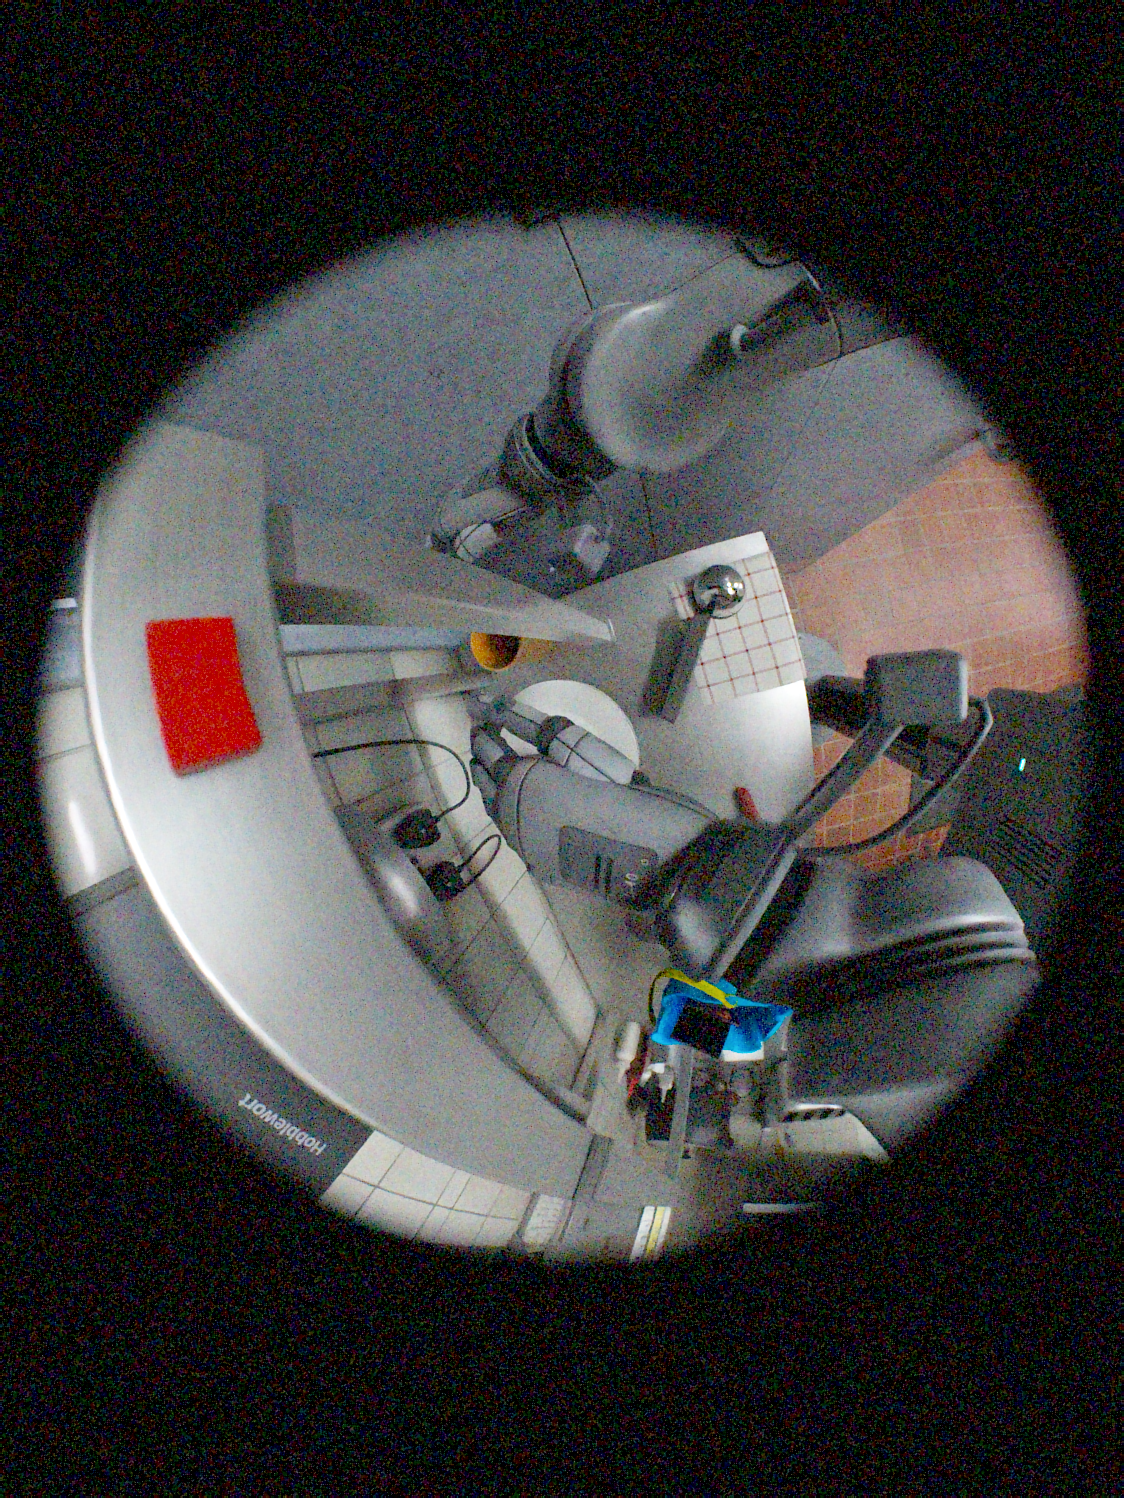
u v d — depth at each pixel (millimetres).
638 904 105
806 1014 51
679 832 97
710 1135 449
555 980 604
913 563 734
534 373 130
